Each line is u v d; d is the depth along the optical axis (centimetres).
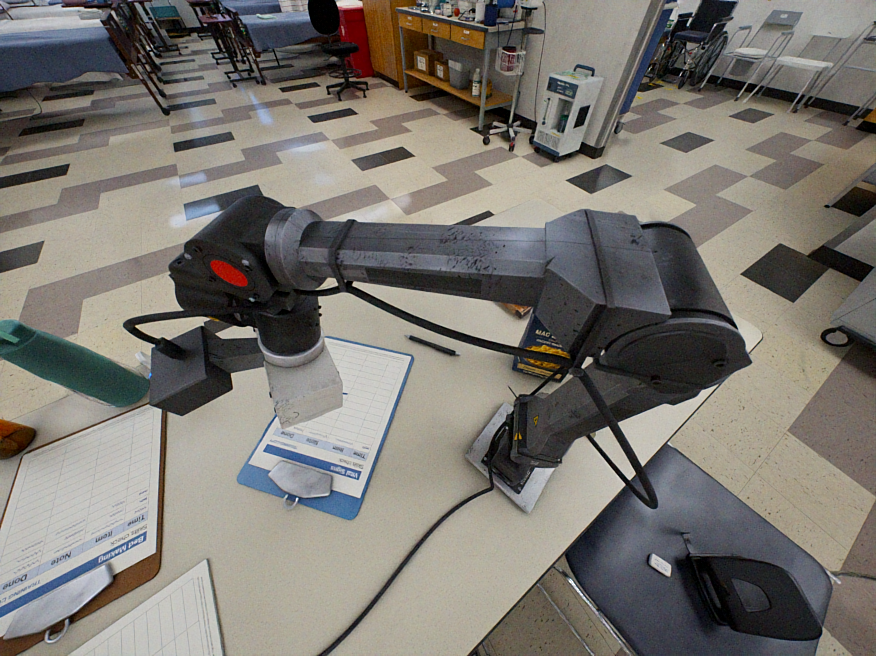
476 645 36.8
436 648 36.6
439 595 39.6
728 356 13.6
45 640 36.5
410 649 36.5
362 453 50.4
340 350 63.4
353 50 373.2
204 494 47.1
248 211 18.6
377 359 62.0
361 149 302.5
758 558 64.6
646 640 56.7
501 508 45.8
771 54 388.6
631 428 53.4
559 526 44.3
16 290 177.5
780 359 146.2
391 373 59.9
